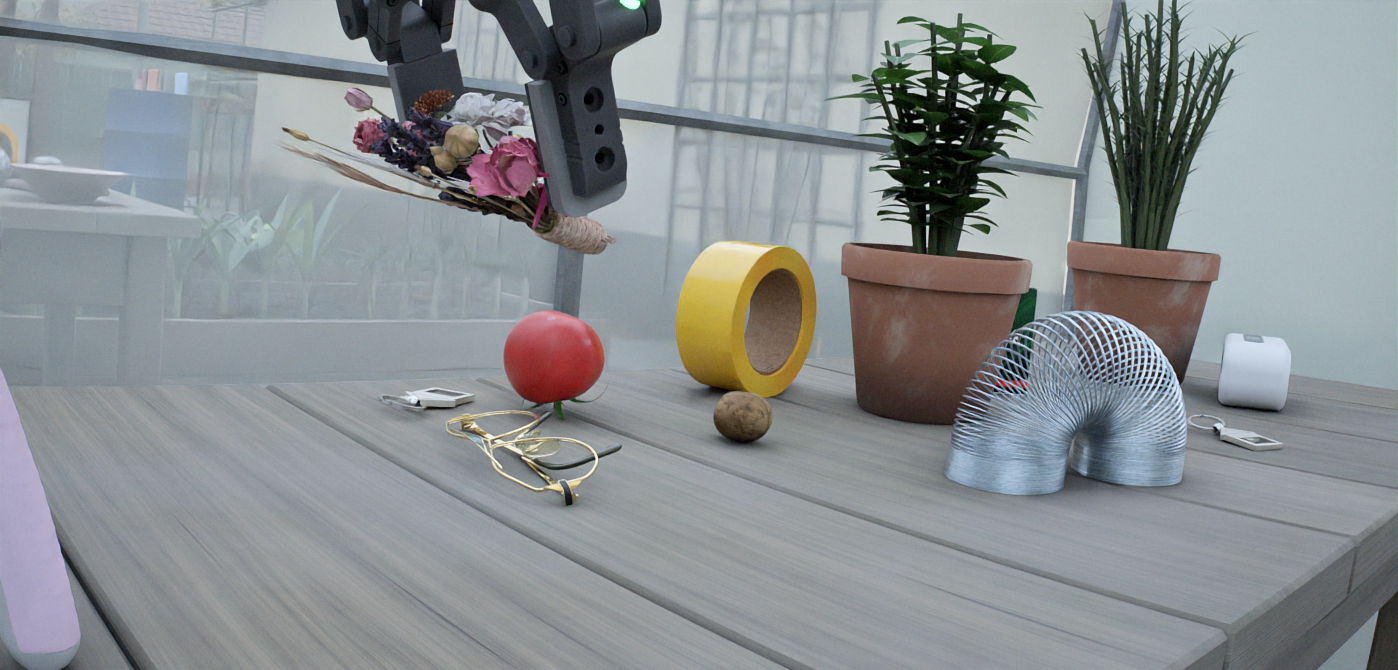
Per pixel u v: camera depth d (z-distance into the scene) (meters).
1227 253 1.489
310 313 0.868
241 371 0.825
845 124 1.286
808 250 1.254
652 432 0.691
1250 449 0.753
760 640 0.378
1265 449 0.752
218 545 0.404
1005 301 0.787
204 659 0.306
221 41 0.806
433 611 0.373
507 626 0.368
